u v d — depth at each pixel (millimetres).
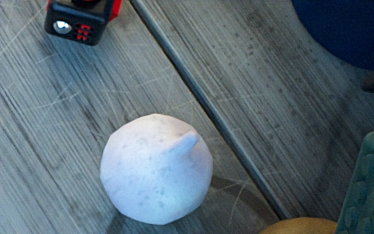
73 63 357
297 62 373
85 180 343
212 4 375
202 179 303
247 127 360
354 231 79
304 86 370
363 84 284
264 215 350
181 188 299
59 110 350
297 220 305
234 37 372
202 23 371
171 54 368
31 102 349
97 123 351
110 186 312
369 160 73
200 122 358
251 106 363
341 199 357
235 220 348
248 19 375
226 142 367
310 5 363
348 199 79
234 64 368
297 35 377
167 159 294
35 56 355
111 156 311
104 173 314
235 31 373
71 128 348
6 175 338
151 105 357
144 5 370
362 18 337
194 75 364
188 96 361
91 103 353
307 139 363
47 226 335
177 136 299
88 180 343
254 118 362
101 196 342
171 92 360
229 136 361
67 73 355
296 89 369
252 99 364
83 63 357
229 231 346
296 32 377
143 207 305
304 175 358
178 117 357
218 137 357
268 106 365
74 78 355
